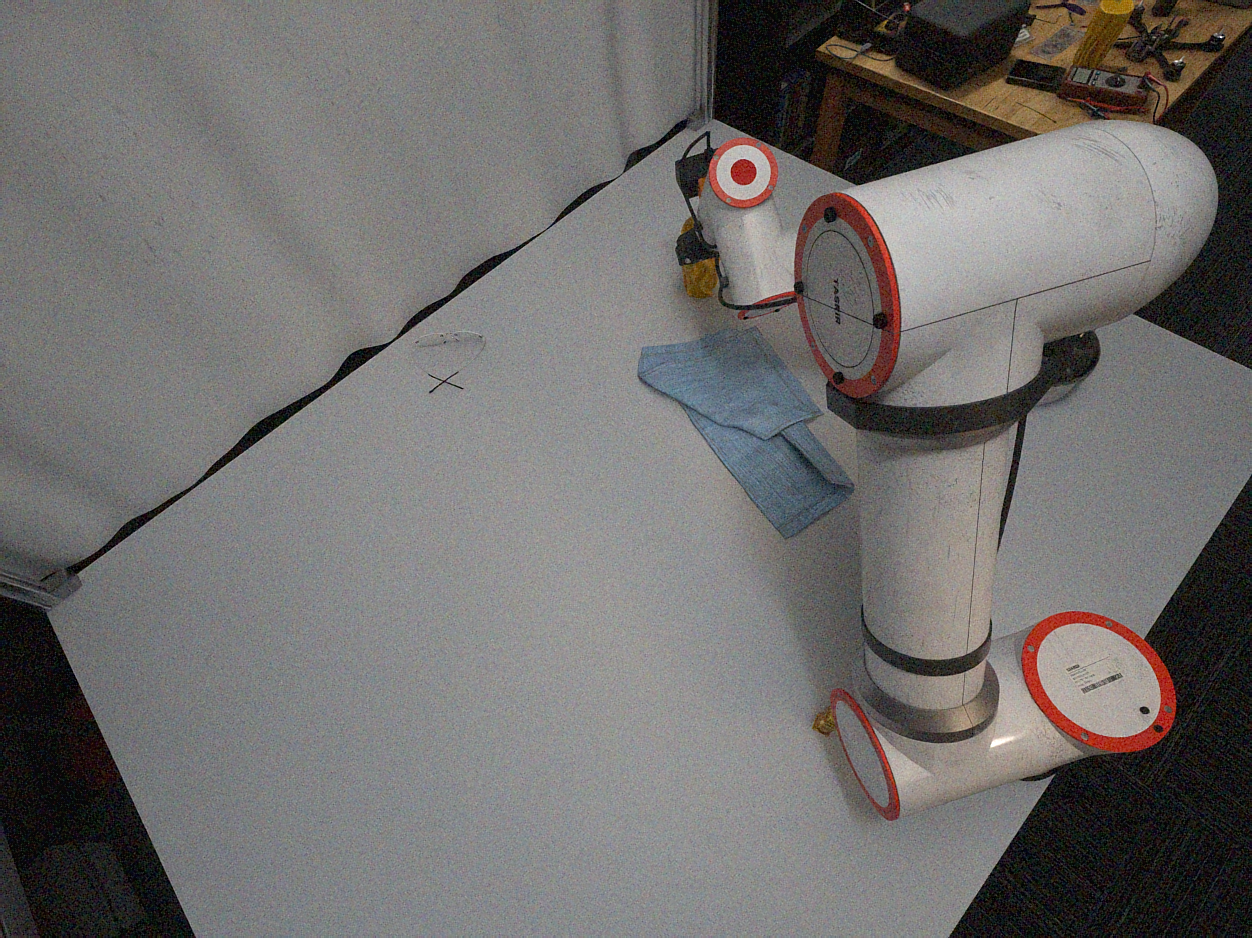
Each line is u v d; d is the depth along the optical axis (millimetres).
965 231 290
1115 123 312
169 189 718
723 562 811
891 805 510
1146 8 1449
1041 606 742
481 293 1099
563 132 1077
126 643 845
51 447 789
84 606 879
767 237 683
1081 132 312
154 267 756
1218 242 2010
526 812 694
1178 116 1932
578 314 1050
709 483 869
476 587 830
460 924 650
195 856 708
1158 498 791
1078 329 336
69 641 855
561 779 706
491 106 933
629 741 718
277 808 723
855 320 332
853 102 1933
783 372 932
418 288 1060
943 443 347
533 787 705
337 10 730
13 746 1492
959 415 330
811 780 679
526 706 749
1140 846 1274
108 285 742
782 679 733
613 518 858
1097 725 492
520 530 864
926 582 411
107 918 922
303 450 972
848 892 628
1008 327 308
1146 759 1346
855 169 2213
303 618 835
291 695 786
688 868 652
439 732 745
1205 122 2287
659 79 1157
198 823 724
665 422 926
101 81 625
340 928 659
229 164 748
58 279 702
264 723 772
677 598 794
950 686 458
